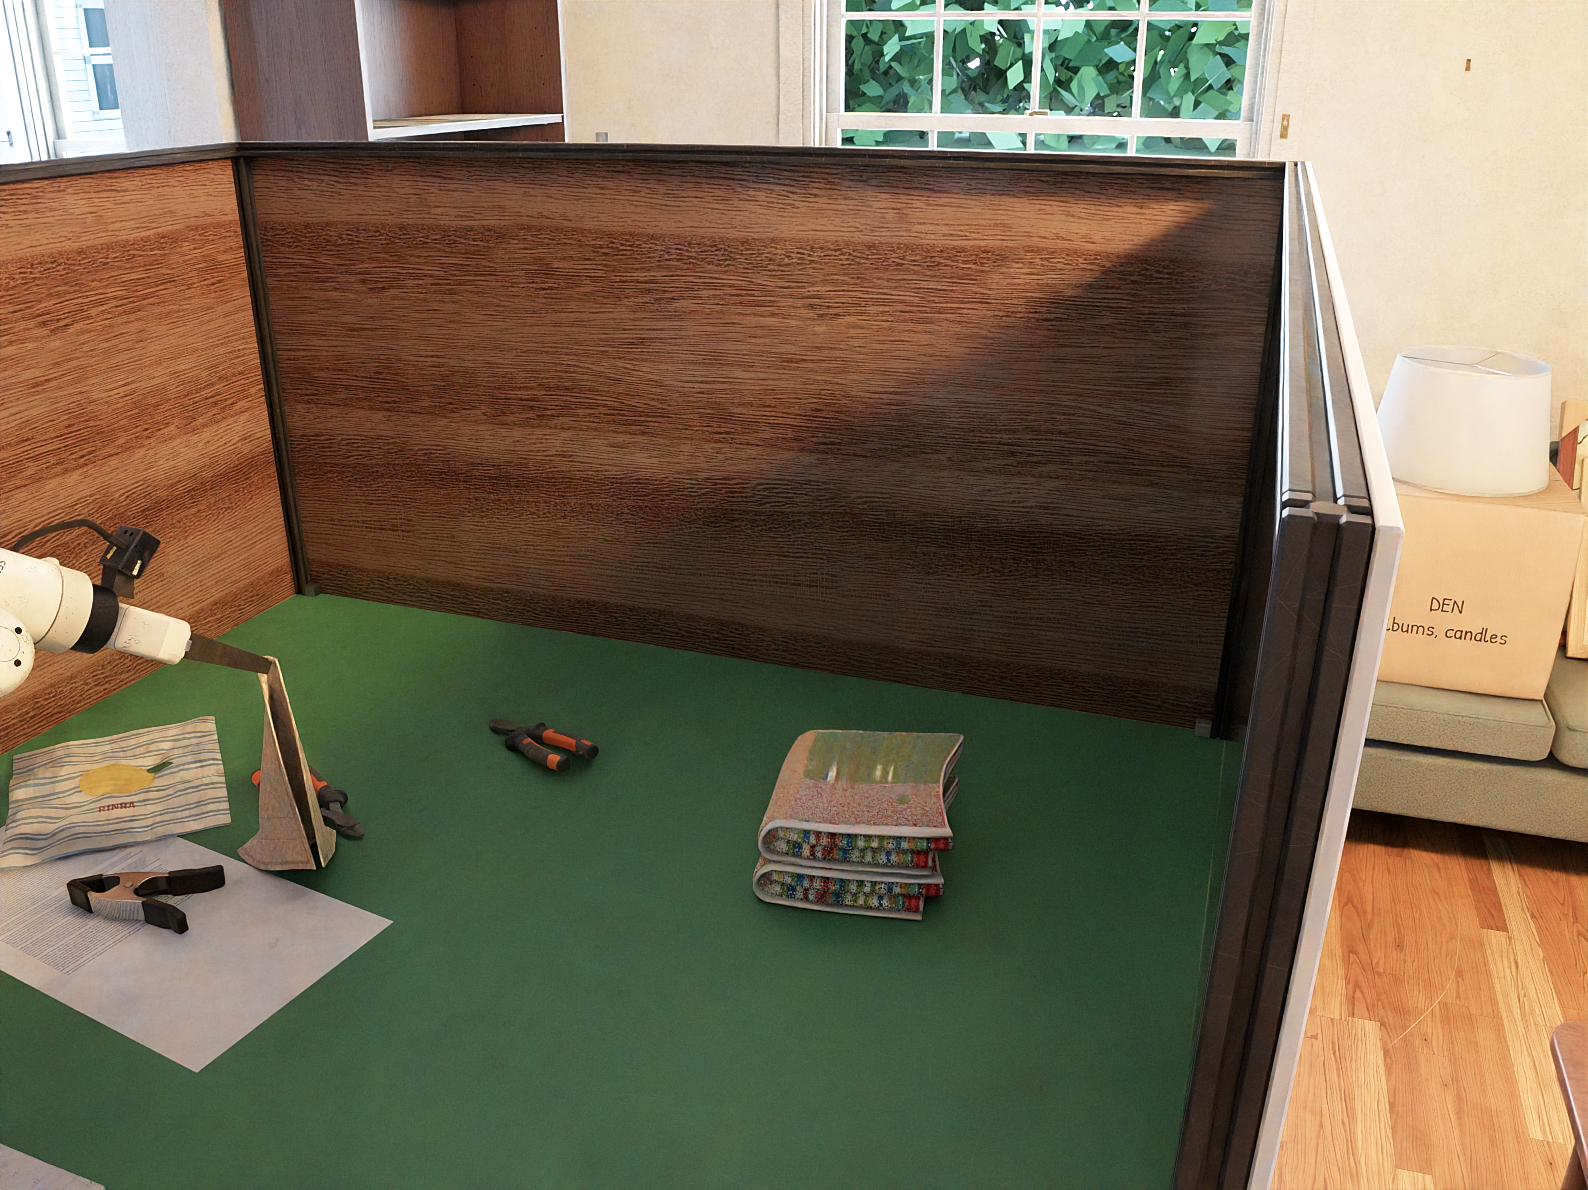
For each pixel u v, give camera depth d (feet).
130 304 5.679
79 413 5.501
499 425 6.219
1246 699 3.345
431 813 4.947
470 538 6.527
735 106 11.676
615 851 4.713
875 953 4.170
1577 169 9.744
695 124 11.855
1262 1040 1.103
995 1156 3.377
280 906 4.386
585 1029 3.835
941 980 4.044
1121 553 5.394
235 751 5.386
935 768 4.599
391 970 4.080
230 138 8.083
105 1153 3.352
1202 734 5.499
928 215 5.155
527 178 5.693
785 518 5.874
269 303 6.422
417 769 5.257
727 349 5.668
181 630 3.753
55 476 5.427
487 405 6.201
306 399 6.565
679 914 4.363
